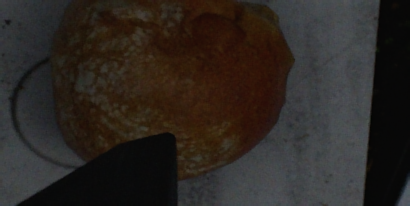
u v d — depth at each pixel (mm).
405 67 982
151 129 146
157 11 146
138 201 68
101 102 144
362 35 206
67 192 76
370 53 208
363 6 204
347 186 221
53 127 204
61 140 205
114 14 144
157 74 139
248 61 150
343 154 218
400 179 307
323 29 204
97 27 144
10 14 193
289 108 211
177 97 141
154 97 140
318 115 213
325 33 205
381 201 324
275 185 218
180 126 145
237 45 150
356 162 219
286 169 217
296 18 202
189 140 150
